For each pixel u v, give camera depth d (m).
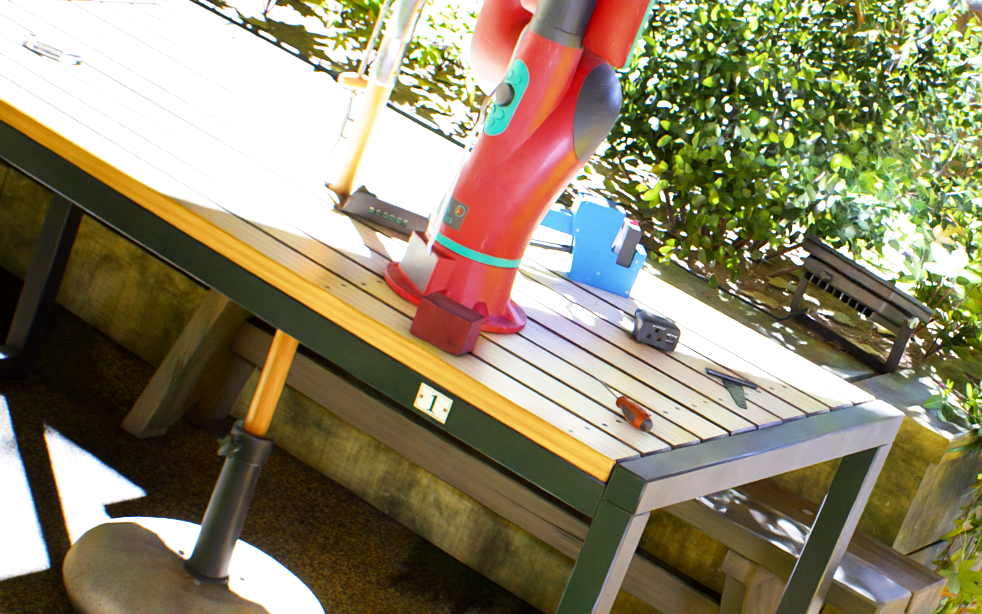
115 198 3.536
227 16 5.046
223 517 3.980
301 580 4.383
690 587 4.329
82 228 5.067
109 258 5.043
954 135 4.811
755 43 4.603
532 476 3.285
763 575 4.197
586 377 3.505
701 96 5.059
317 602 4.156
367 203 3.768
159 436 4.705
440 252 3.508
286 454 4.884
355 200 3.765
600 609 3.274
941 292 4.799
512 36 3.594
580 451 3.249
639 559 4.363
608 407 3.424
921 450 4.321
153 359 5.014
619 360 3.637
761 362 3.918
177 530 4.118
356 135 3.829
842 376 4.395
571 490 3.263
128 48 4.147
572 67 3.479
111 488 4.400
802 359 4.029
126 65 4.041
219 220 3.491
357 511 4.770
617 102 3.537
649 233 4.826
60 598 3.934
